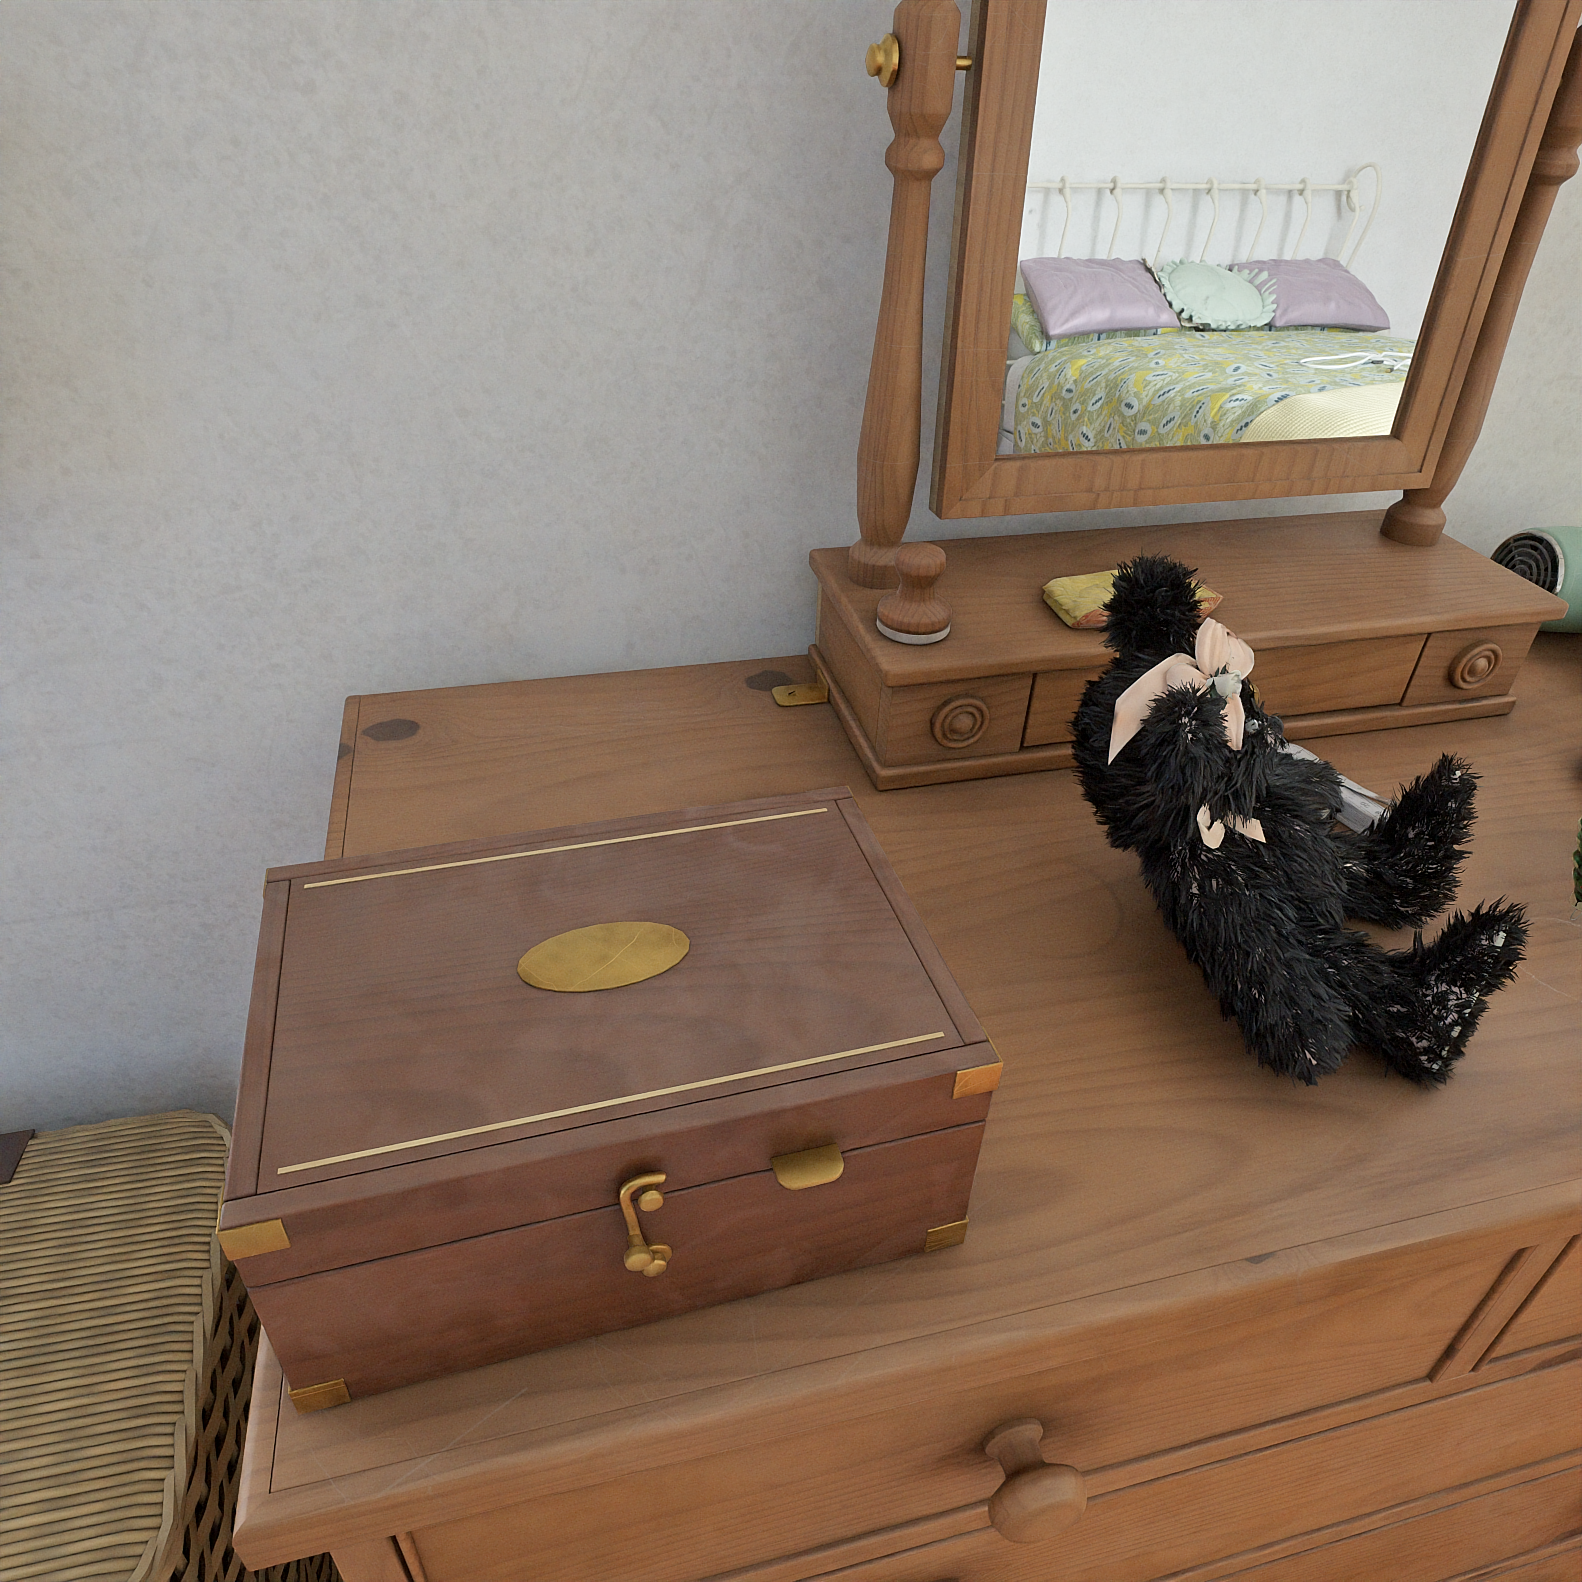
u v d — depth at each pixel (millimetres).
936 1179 384
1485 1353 559
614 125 594
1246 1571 670
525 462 684
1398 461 712
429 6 546
